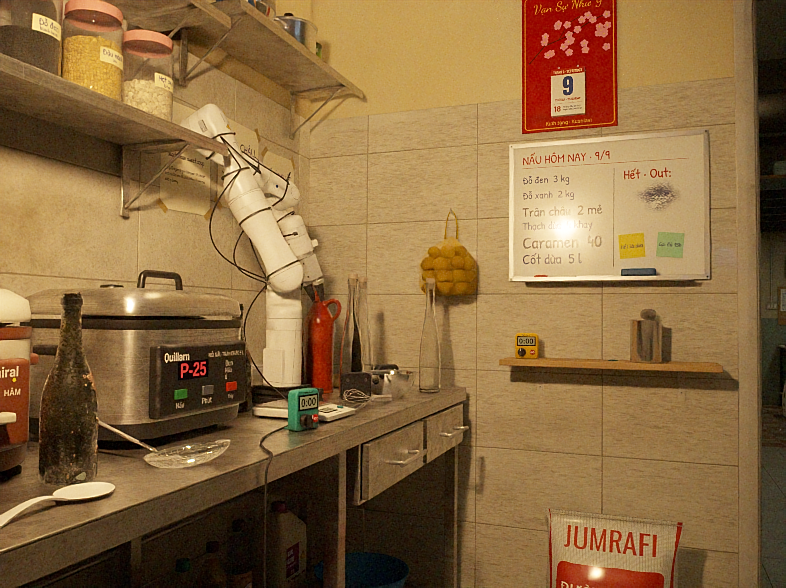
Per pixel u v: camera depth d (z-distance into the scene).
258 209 1.687
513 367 2.209
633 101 2.102
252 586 2.005
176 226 1.811
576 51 2.165
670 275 2.029
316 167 2.502
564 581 1.839
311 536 2.454
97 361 1.106
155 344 1.126
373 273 2.402
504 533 2.199
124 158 1.608
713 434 1.985
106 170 1.578
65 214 1.467
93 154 1.541
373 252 2.405
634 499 2.058
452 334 2.289
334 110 2.483
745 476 1.937
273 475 1.089
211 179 1.956
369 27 2.444
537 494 2.165
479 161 2.276
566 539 1.896
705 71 2.028
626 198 2.087
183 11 1.559
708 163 2.002
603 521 1.904
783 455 5.323
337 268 2.455
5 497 0.814
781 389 8.414
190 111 1.862
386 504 2.352
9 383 0.863
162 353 1.121
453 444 2.019
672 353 2.034
